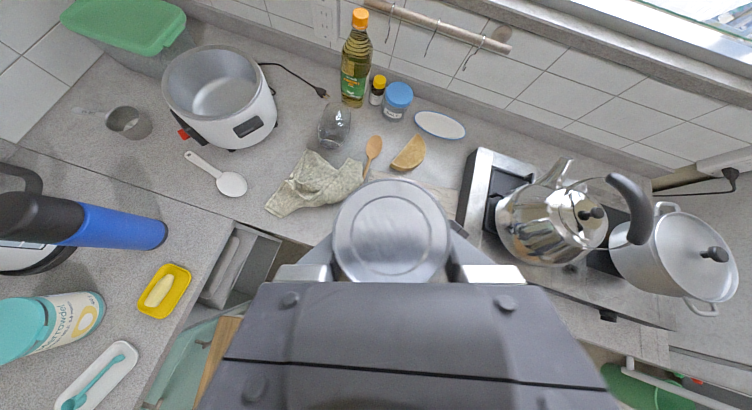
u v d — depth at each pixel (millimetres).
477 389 54
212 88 636
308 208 626
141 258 545
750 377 537
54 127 614
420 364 56
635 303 570
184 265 551
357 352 59
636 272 509
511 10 479
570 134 733
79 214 373
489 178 630
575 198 444
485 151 655
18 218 312
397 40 635
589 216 430
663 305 576
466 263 113
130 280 529
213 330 799
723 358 581
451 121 754
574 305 629
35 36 561
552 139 766
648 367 1450
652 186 841
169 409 688
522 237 484
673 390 662
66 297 453
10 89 552
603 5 480
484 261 113
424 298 68
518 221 489
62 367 470
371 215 129
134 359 485
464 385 54
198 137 583
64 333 432
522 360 67
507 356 55
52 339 416
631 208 360
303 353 60
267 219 605
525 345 70
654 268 478
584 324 617
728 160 624
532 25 490
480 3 484
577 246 434
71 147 604
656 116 604
